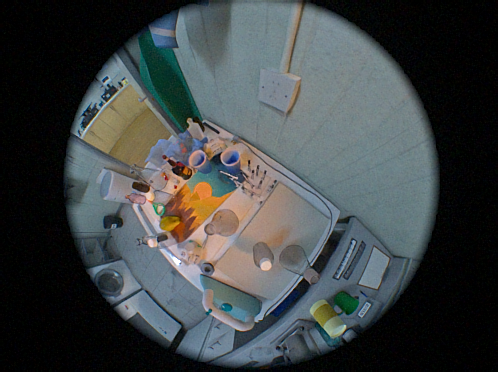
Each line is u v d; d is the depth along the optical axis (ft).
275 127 1.076
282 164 1.610
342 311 0.525
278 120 0.966
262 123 1.146
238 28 0.316
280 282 1.007
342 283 0.847
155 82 0.892
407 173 0.328
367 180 0.705
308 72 0.431
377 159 0.509
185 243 1.110
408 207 0.405
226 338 0.894
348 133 0.580
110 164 2.339
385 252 0.903
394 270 0.646
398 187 0.445
